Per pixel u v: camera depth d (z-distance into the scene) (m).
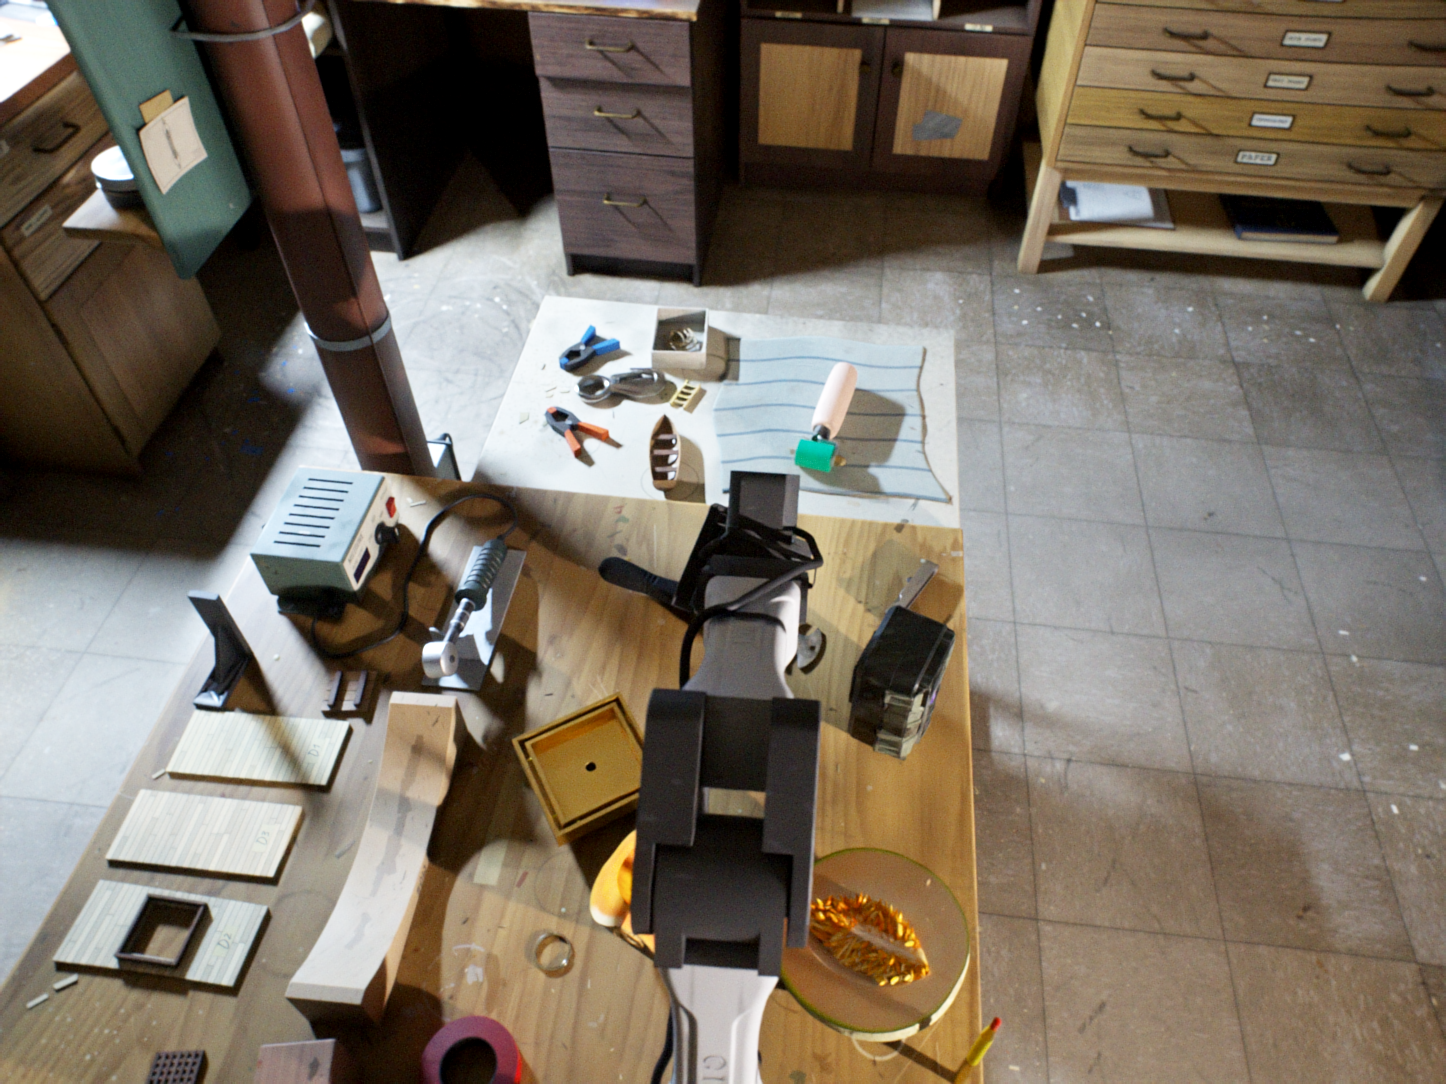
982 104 2.910
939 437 1.329
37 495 2.289
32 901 1.694
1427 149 2.523
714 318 1.486
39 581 2.130
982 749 1.913
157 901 0.889
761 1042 0.829
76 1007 0.837
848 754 1.000
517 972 0.861
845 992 0.787
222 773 0.971
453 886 0.908
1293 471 2.411
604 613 1.107
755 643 0.610
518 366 1.406
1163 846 1.794
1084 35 2.410
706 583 0.741
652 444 1.297
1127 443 2.464
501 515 1.198
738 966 0.536
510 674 1.054
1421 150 2.519
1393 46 2.351
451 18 3.065
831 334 1.466
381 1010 0.829
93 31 0.818
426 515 1.196
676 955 0.528
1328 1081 1.551
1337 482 2.390
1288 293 2.875
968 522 2.288
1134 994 1.629
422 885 0.908
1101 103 2.519
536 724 1.016
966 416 2.519
